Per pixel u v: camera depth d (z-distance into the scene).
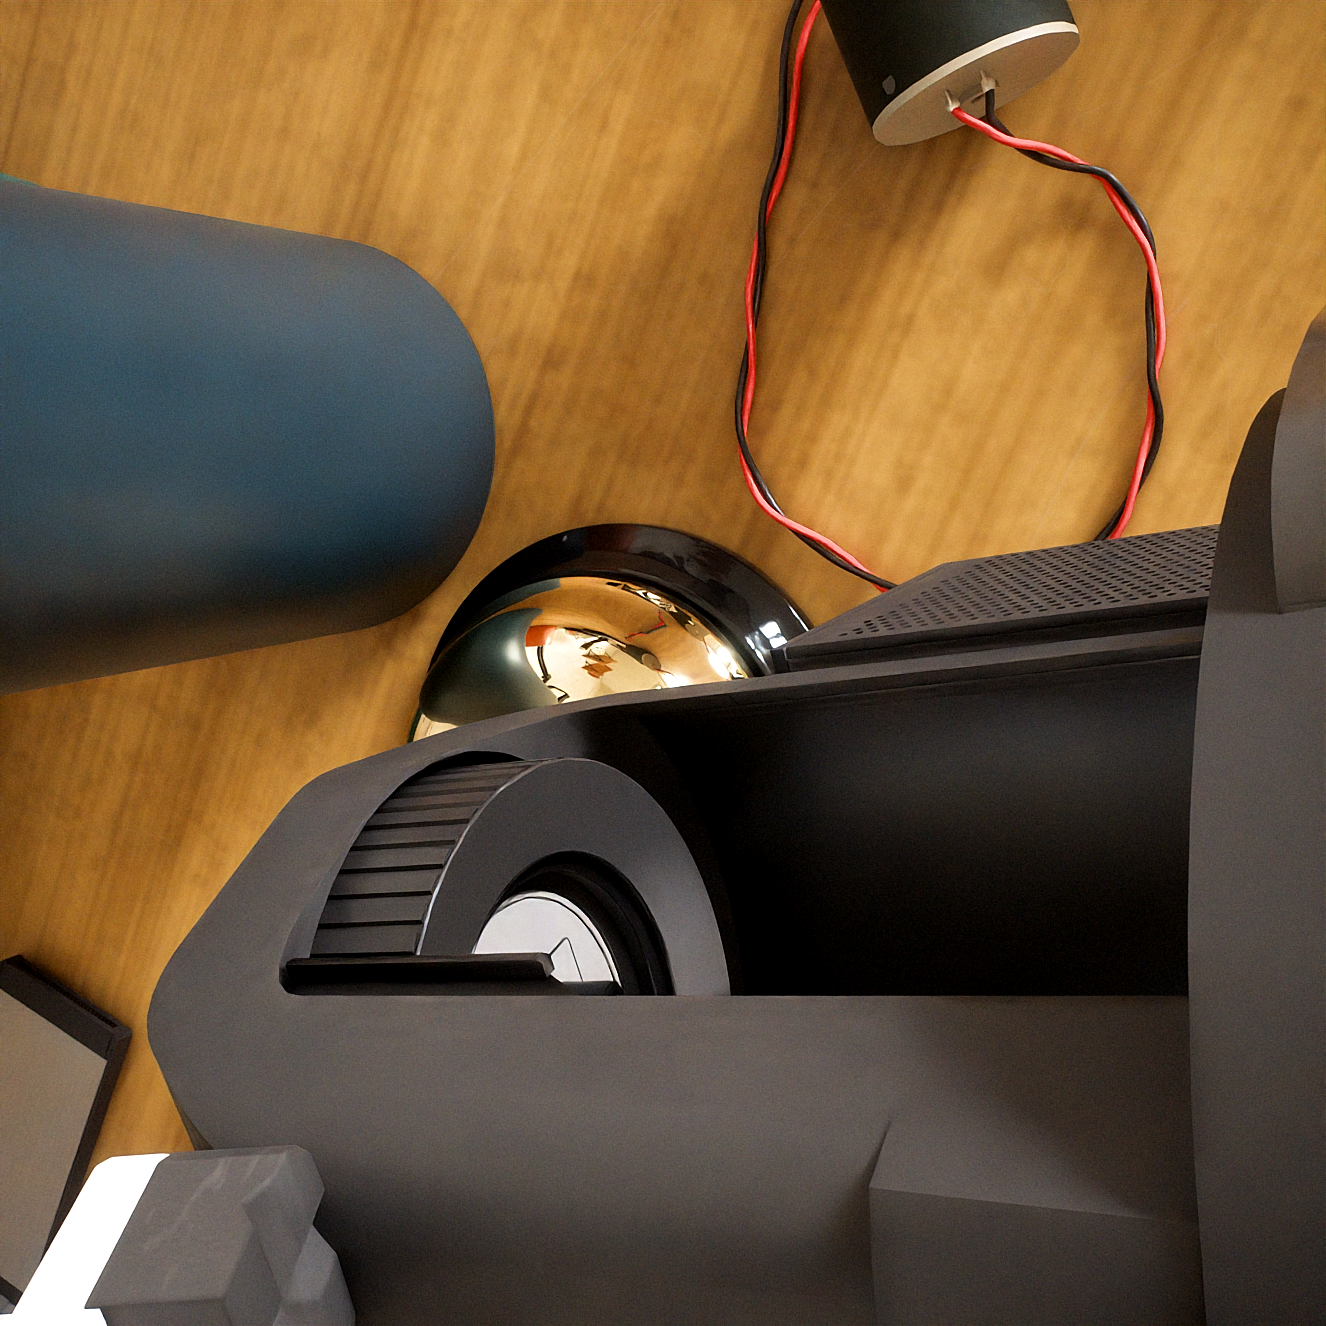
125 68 0.352
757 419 0.311
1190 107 0.274
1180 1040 0.106
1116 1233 0.098
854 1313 0.110
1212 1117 0.094
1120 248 0.282
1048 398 0.290
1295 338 0.274
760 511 0.314
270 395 0.266
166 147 0.351
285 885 0.161
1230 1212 0.094
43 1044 0.394
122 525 0.240
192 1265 0.116
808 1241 0.110
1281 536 0.101
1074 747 0.177
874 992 0.201
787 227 0.303
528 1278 0.122
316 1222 0.131
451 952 0.158
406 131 0.329
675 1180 0.115
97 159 0.359
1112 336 0.285
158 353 0.244
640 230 0.314
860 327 0.301
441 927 0.157
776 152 0.299
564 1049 0.128
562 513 0.330
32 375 0.221
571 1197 0.119
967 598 0.193
